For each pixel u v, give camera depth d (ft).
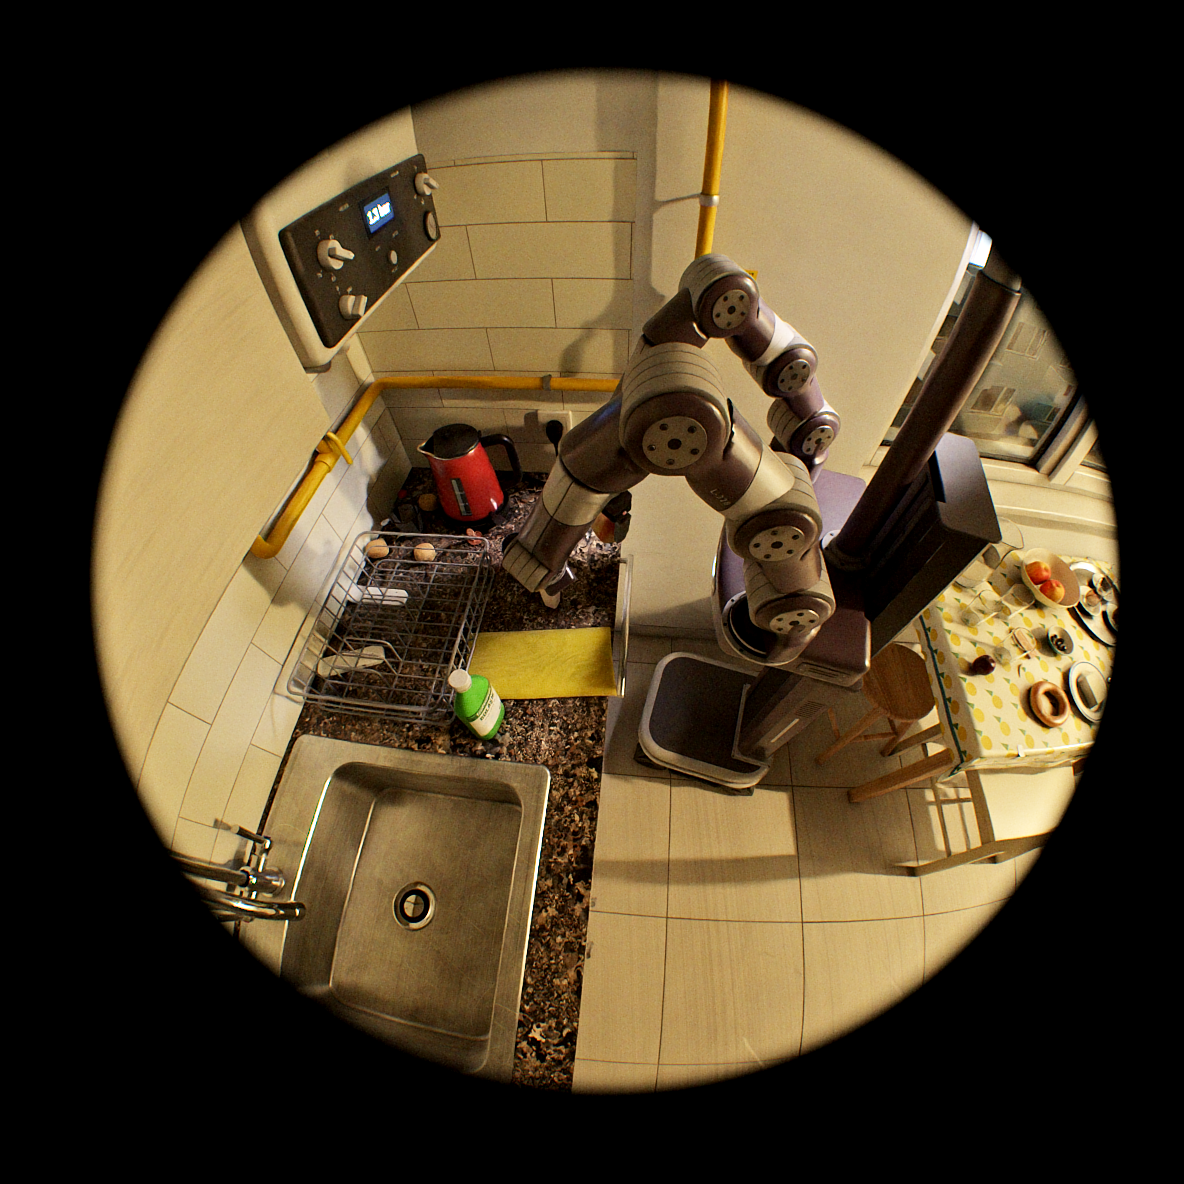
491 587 3.312
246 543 1.120
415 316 2.904
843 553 2.373
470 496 3.372
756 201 2.210
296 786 2.490
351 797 2.729
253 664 2.352
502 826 2.888
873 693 4.341
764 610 1.799
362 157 1.445
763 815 5.033
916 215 2.094
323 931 2.338
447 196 2.279
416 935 2.502
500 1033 1.821
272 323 1.109
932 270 2.334
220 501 1.022
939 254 2.244
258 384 1.098
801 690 3.142
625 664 3.712
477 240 2.485
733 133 1.938
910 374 3.096
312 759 2.586
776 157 2.006
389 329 2.988
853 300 2.581
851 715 5.685
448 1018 2.232
